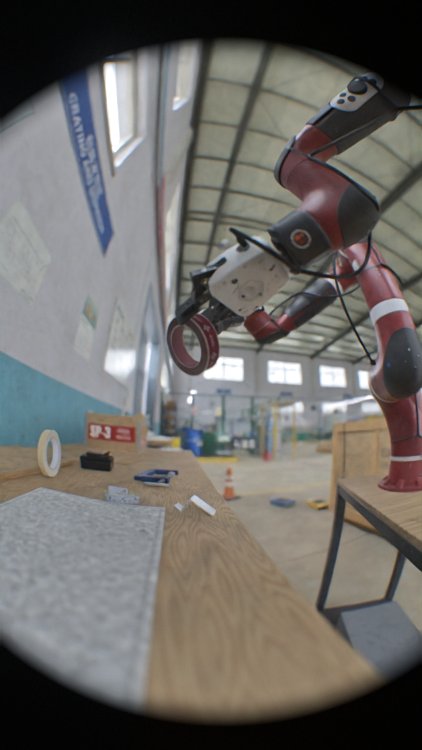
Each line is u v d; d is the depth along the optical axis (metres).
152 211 2.687
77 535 0.181
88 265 1.221
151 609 0.096
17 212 0.412
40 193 0.483
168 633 0.076
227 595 0.127
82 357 1.396
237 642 0.072
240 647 0.067
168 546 0.214
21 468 0.329
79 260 1.071
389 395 0.445
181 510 0.340
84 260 1.140
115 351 2.201
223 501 0.421
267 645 0.067
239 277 0.276
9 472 0.279
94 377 1.671
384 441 1.459
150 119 1.123
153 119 1.185
